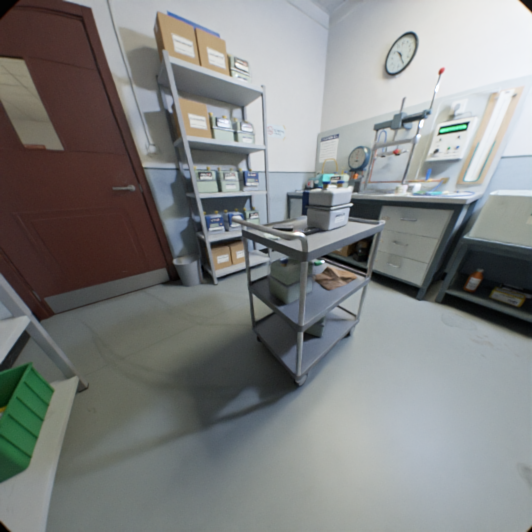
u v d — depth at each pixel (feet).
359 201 5.872
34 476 2.052
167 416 2.846
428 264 5.079
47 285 4.810
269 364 3.547
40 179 4.168
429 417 2.769
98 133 4.439
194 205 6.220
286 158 7.841
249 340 4.082
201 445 2.530
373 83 6.380
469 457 2.382
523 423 2.687
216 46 4.470
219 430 2.665
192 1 4.645
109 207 4.974
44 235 4.473
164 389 3.203
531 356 3.664
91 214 4.829
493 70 4.409
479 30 4.385
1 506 1.814
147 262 5.953
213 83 4.657
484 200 5.103
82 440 2.636
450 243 5.635
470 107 4.728
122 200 5.088
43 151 4.058
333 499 2.095
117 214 5.113
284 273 2.579
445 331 4.257
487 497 2.075
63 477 2.311
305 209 3.042
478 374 3.350
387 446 2.484
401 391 3.091
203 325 4.547
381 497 2.105
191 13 4.706
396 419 2.747
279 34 6.092
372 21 5.959
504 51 4.196
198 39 4.238
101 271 5.339
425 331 4.258
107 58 4.154
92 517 2.027
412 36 5.302
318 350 3.256
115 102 4.404
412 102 5.718
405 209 4.920
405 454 2.415
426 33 5.104
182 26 4.019
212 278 6.761
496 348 3.840
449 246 5.731
